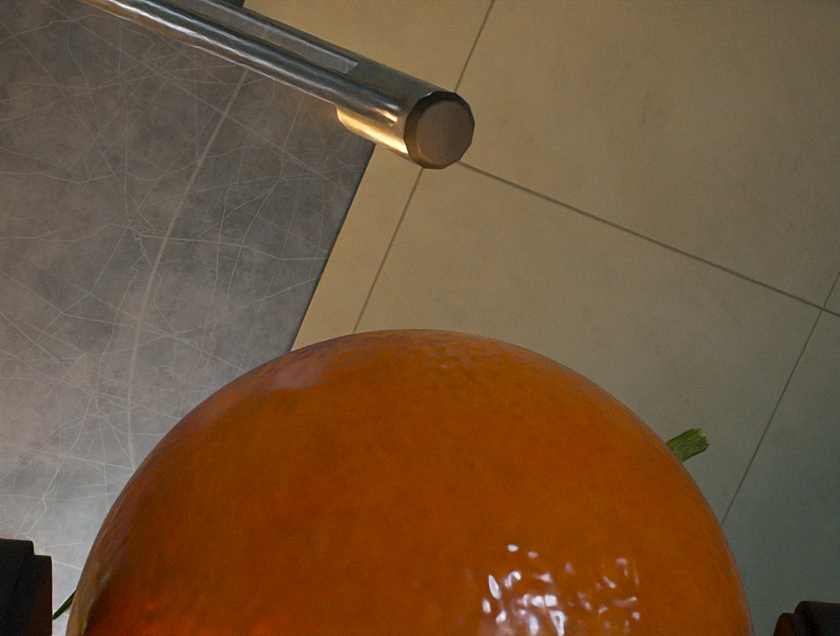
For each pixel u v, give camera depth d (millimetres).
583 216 1627
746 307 1777
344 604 134
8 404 479
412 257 1546
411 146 455
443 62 1489
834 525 1971
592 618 137
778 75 1685
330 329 1529
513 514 139
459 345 159
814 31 1688
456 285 1582
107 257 478
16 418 482
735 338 1785
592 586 138
